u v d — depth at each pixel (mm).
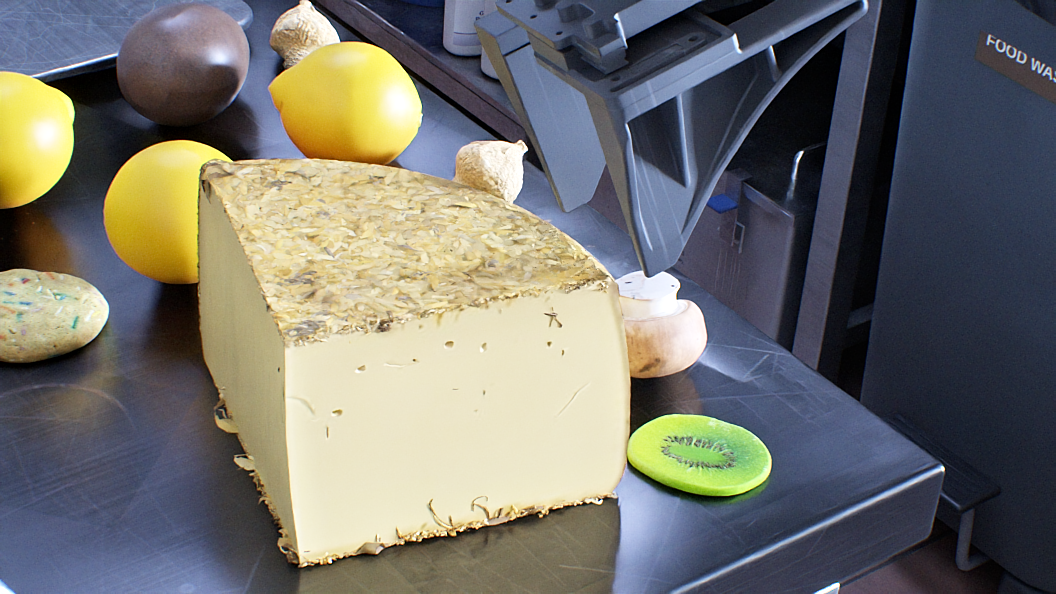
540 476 788
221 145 1011
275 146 1014
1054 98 1846
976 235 1983
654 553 783
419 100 986
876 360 2164
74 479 795
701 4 2883
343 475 750
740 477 817
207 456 812
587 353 764
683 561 780
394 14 2866
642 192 726
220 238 791
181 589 748
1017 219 1932
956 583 2171
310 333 712
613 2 703
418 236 765
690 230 743
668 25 719
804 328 2311
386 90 963
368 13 2878
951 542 2226
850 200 2199
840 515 810
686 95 717
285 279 738
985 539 2110
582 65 711
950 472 2059
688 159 729
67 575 750
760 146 2382
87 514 779
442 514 778
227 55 997
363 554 771
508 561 773
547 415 773
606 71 695
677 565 778
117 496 788
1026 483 2035
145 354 865
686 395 867
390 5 2889
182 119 999
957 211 1994
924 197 2025
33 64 1030
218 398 844
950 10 1917
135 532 772
